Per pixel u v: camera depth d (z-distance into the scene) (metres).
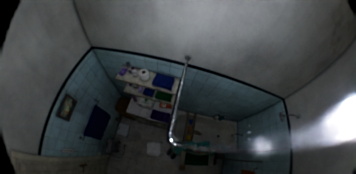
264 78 0.940
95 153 1.276
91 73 1.075
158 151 1.801
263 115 1.517
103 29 0.728
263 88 1.083
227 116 2.085
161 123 1.823
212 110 1.925
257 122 1.622
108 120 1.600
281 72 0.788
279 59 0.679
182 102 1.844
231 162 1.923
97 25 0.678
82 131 0.991
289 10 0.315
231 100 1.474
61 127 0.606
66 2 0.296
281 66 0.730
